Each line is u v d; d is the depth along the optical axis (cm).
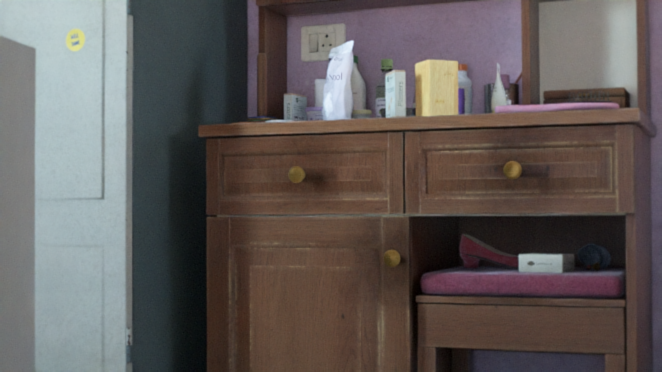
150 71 219.8
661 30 228.2
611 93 218.3
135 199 213.7
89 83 213.8
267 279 216.8
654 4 228.9
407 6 247.8
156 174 221.6
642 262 203.9
